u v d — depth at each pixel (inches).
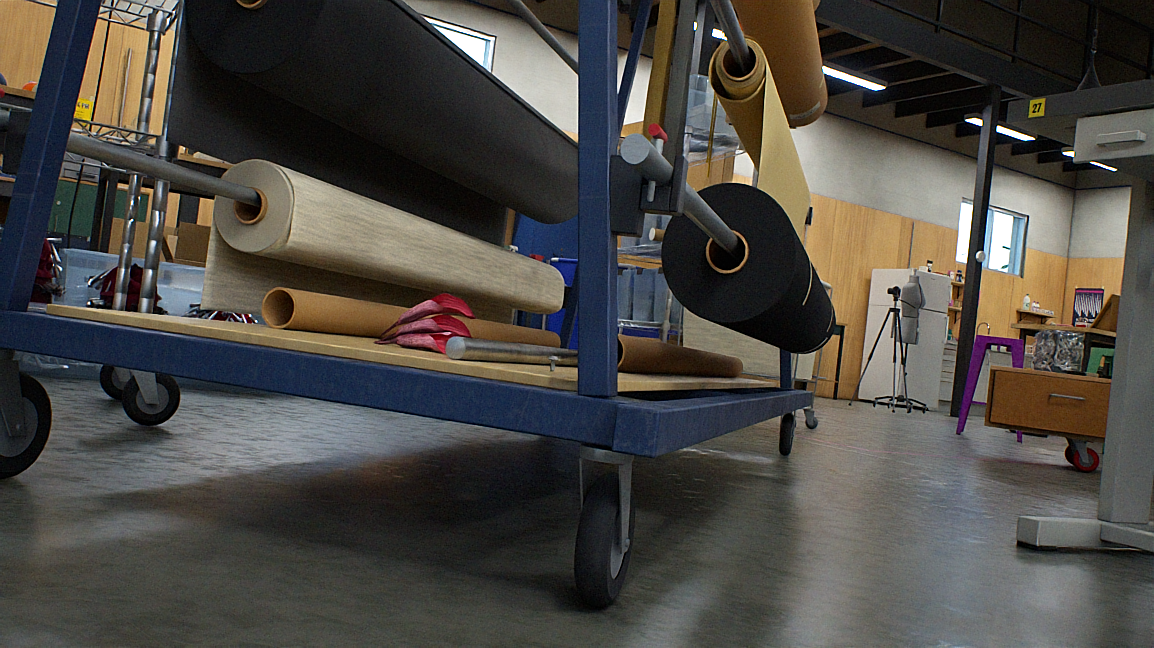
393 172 89.96
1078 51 610.06
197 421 78.69
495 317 116.17
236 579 35.67
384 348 46.75
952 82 473.58
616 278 38.09
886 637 39.64
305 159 76.35
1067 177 608.67
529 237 410.46
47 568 33.96
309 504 51.18
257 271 71.19
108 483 49.73
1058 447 256.39
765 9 78.06
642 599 40.58
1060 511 97.17
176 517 44.22
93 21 45.96
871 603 45.43
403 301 93.39
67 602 30.68
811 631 39.04
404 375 38.65
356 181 83.99
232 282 68.59
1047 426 164.82
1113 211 590.00
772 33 83.40
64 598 31.03
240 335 43.68
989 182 450.55
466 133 81.88
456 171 87.75
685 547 53.03
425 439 87.11
